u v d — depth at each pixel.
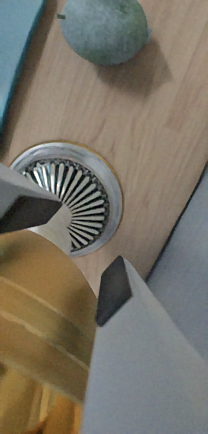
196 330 0.145
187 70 0.168
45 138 0.193
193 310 0.156
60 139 0.194
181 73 0.169
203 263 0.164
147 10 0.151
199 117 0.183
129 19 0.118
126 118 0.185
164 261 0.232
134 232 0.229
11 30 0.156
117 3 0.112
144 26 0.128
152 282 0.243
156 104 0.180
